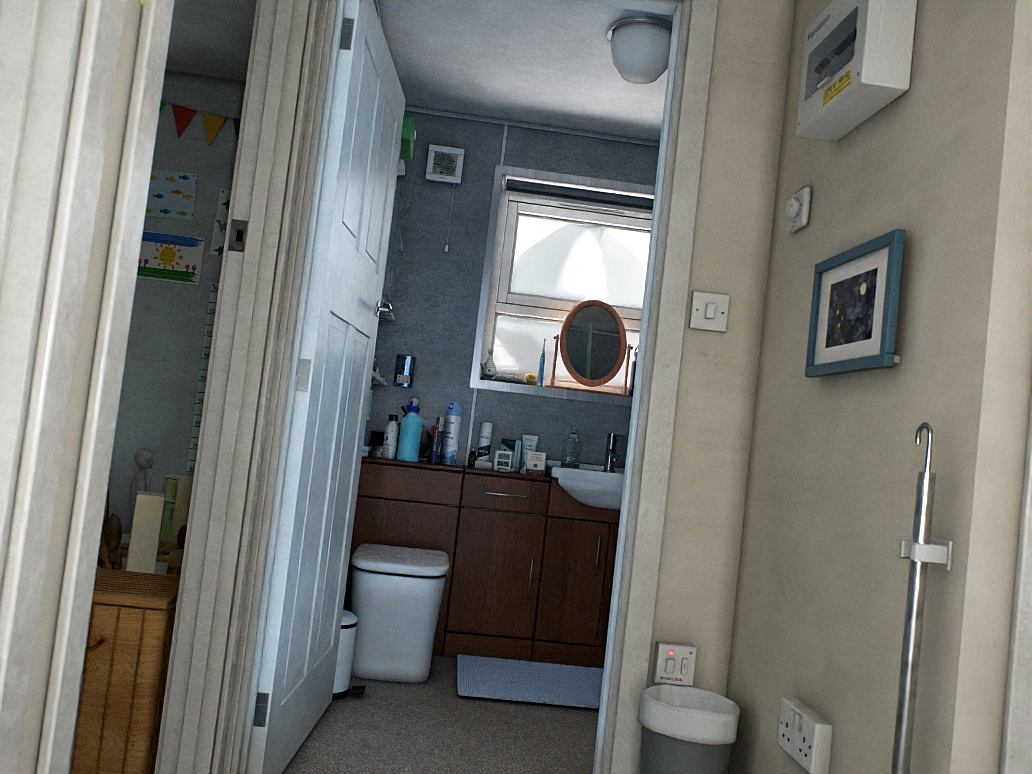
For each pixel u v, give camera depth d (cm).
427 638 307.7
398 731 257.9
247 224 183.2
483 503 352.7
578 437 392.9
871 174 154.6
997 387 115.5
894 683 128.0
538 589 355.1
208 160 384.4
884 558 134.9
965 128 126.6
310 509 216.5
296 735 228.5
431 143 393.0
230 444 179.9
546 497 355.0
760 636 179.8
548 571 353.8
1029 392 115.8
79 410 93.3
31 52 80.6
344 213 217.0
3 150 79.8
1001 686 113.8
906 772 117.4
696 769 173.3
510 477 354.8
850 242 159.7
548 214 419.8
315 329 201.6
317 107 193.5
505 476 354.2
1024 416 115.6
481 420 389.6
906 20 144.8
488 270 392.5
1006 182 116.8
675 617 195.4
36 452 81.5
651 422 195.4
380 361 386.9
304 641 227.0
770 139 201.9
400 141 284.5
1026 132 117.4
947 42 134.4
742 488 197.9
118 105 94.0
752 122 201.7
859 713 136.9
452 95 374.0
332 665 269.3
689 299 198.7
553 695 305.7
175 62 372.6
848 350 150.6
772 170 201.7
